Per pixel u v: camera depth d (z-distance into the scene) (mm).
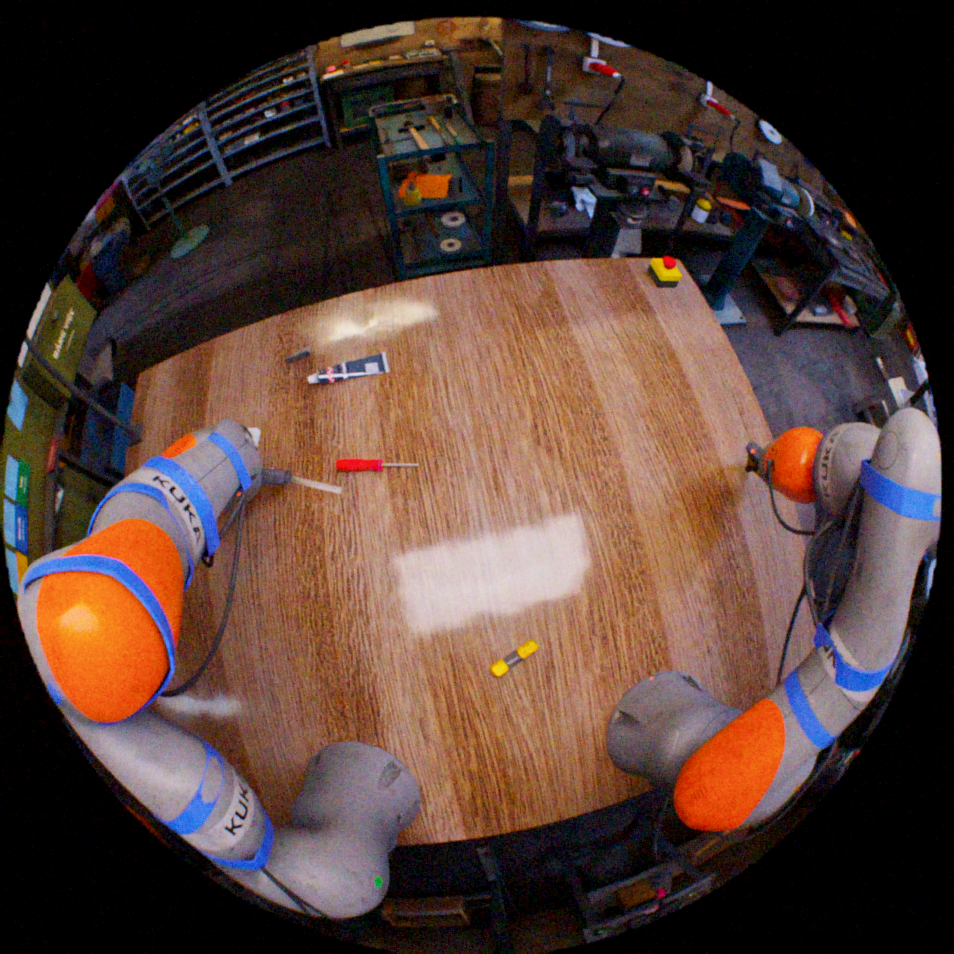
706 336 932
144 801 157
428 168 1498
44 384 561
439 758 672
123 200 1892
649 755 538
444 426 857
